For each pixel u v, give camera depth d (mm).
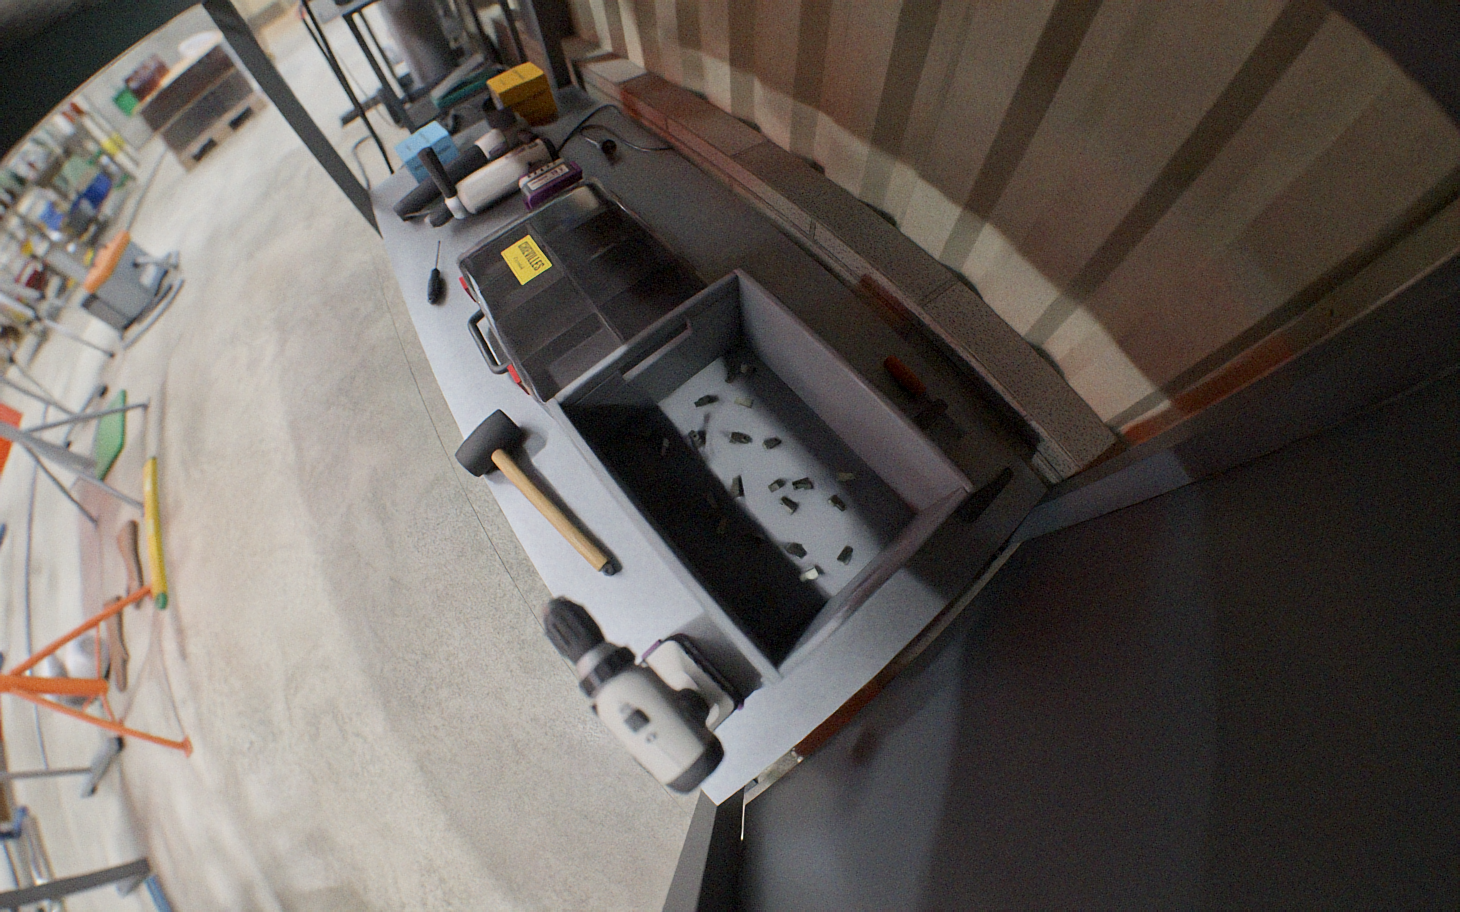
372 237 1042
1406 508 117
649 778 647
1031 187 521
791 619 563
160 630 592
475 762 627
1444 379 117
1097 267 500
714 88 822
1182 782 147
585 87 1028
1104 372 577
